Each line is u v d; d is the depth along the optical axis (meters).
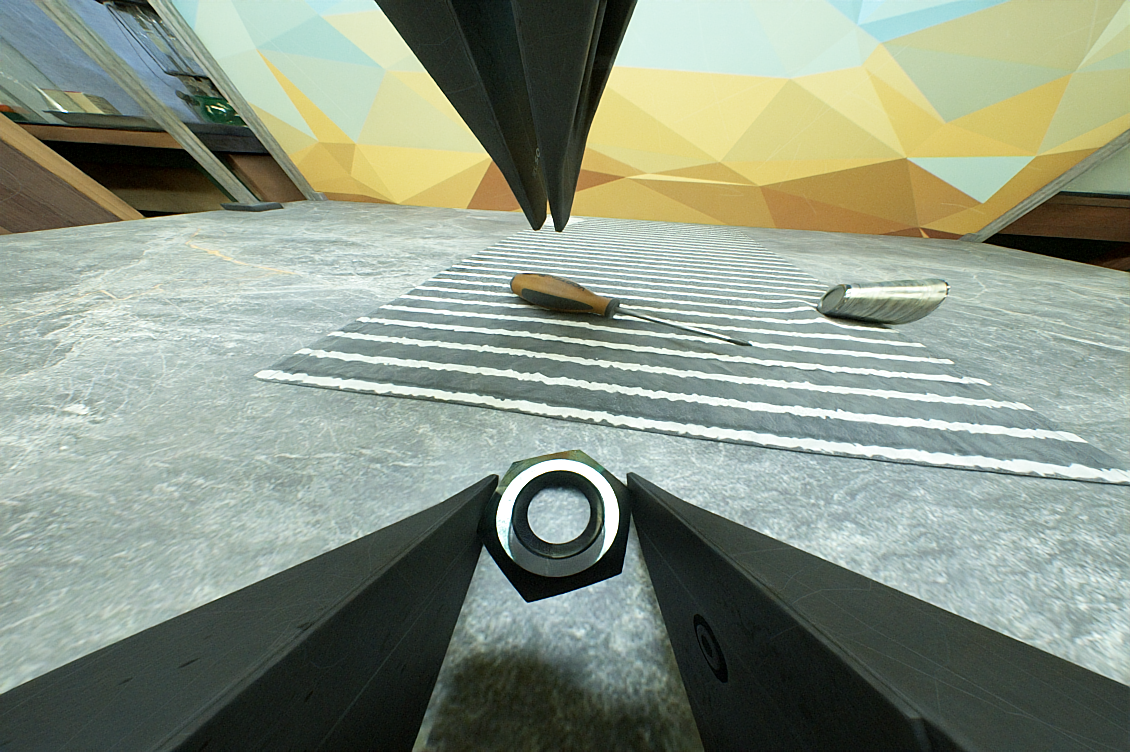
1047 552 0.081
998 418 0.125
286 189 0.656
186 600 0.063
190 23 0.365
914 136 0.418
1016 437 0.116
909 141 0.423
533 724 0.052
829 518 0.086
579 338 0.164
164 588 0.065
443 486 0.088
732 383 0.136
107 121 0.485
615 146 0.454
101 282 0.198
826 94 0.384
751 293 0.240
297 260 0.257
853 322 0.202
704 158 0.461
